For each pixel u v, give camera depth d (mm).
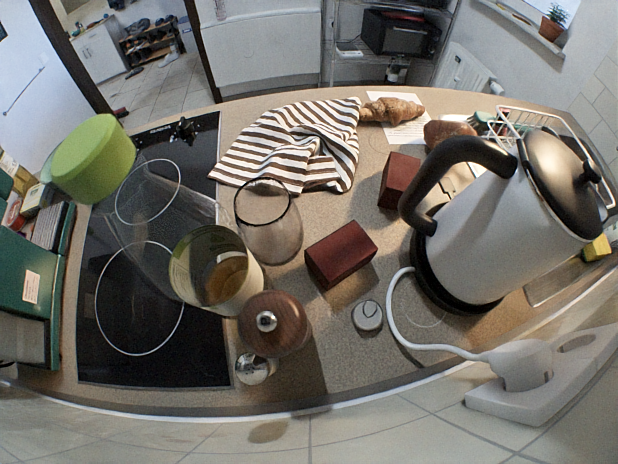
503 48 796
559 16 407
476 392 138
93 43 1679
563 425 58
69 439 104
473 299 266
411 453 104
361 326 291
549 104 680
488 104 520
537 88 710
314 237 354
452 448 93
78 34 1481
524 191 154
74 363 258
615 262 317
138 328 289
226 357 281
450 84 1208
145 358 272
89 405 218
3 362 222
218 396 263
